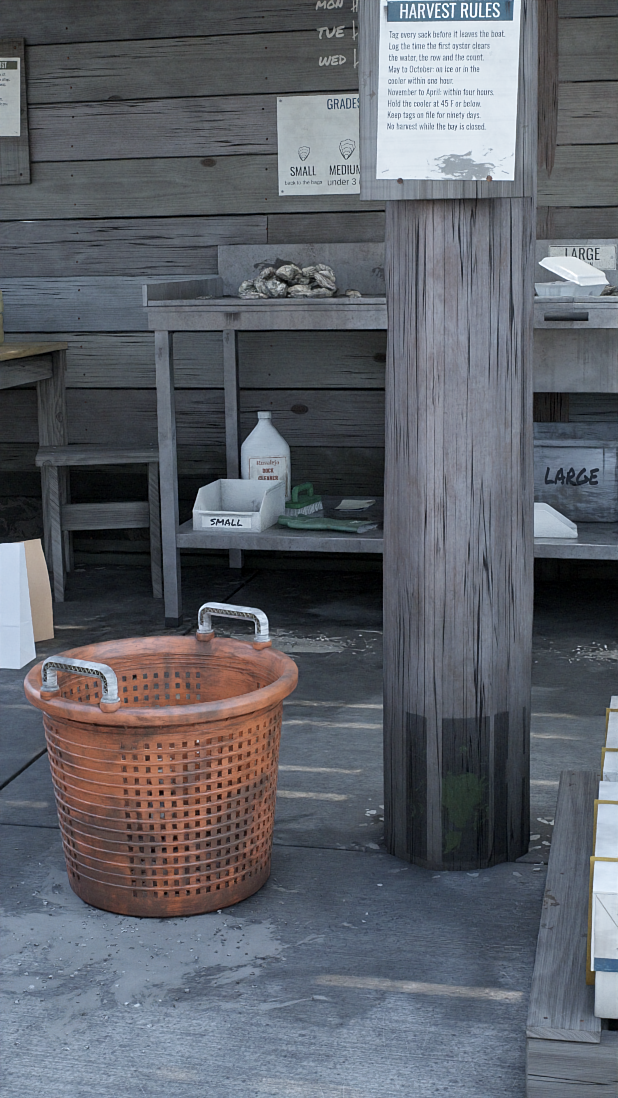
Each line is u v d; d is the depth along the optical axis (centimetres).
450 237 238.1
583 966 196.9
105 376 497.0
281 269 440.6
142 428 497.6
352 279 467.0
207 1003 214.5
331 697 358.6
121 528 506.3
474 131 231.9
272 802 251.5
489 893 249.1
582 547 396.8
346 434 482.5
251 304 400.3
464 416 243.3
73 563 504.4
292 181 470.1
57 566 458.2
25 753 322.6
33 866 263.3
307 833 276.1
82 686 264.2
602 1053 181.3
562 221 454.3
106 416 499.7
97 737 234.3
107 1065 198.4
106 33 474.2
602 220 451.6
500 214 239.6
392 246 245.0
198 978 221.3
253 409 487.8
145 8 469.8
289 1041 203.7
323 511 452.2
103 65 476.5
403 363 245.8
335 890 251.5
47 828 280.6
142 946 232.1
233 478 484.5
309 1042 203.4
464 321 240.4
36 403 504.3
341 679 373.2
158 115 475.7
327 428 483.5
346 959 227.0
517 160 231.4
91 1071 197.0
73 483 507.0
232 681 268.2
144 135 478.0
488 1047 201.1
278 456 453.9
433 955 227.7
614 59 441.7
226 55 467.1
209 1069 197.0
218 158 474.1
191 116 473.4
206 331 508.5
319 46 460.2
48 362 485.1
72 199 487.5
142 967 225.4
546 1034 182.2
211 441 493.2
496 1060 197.9
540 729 332.2
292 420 485.6
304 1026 207.6
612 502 423.8
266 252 471.4
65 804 244.2
